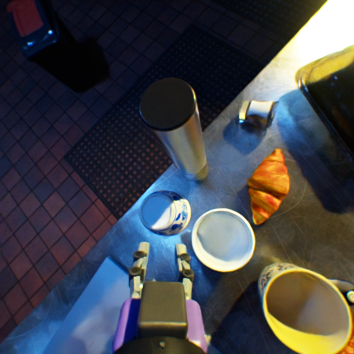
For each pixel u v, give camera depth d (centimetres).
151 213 32.0
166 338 12.0
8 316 139.8
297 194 34.7
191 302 15.9
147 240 38.6
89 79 162.0
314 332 25.3
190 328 13.9
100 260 39.7
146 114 16.7
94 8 185.5
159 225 31.4
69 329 36.9
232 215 30.2
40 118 171.7
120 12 177.7
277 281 32.1
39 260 144.2
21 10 126.5
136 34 168.5
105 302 36.6
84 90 167.8
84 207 145.0
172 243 37.5
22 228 152.5
